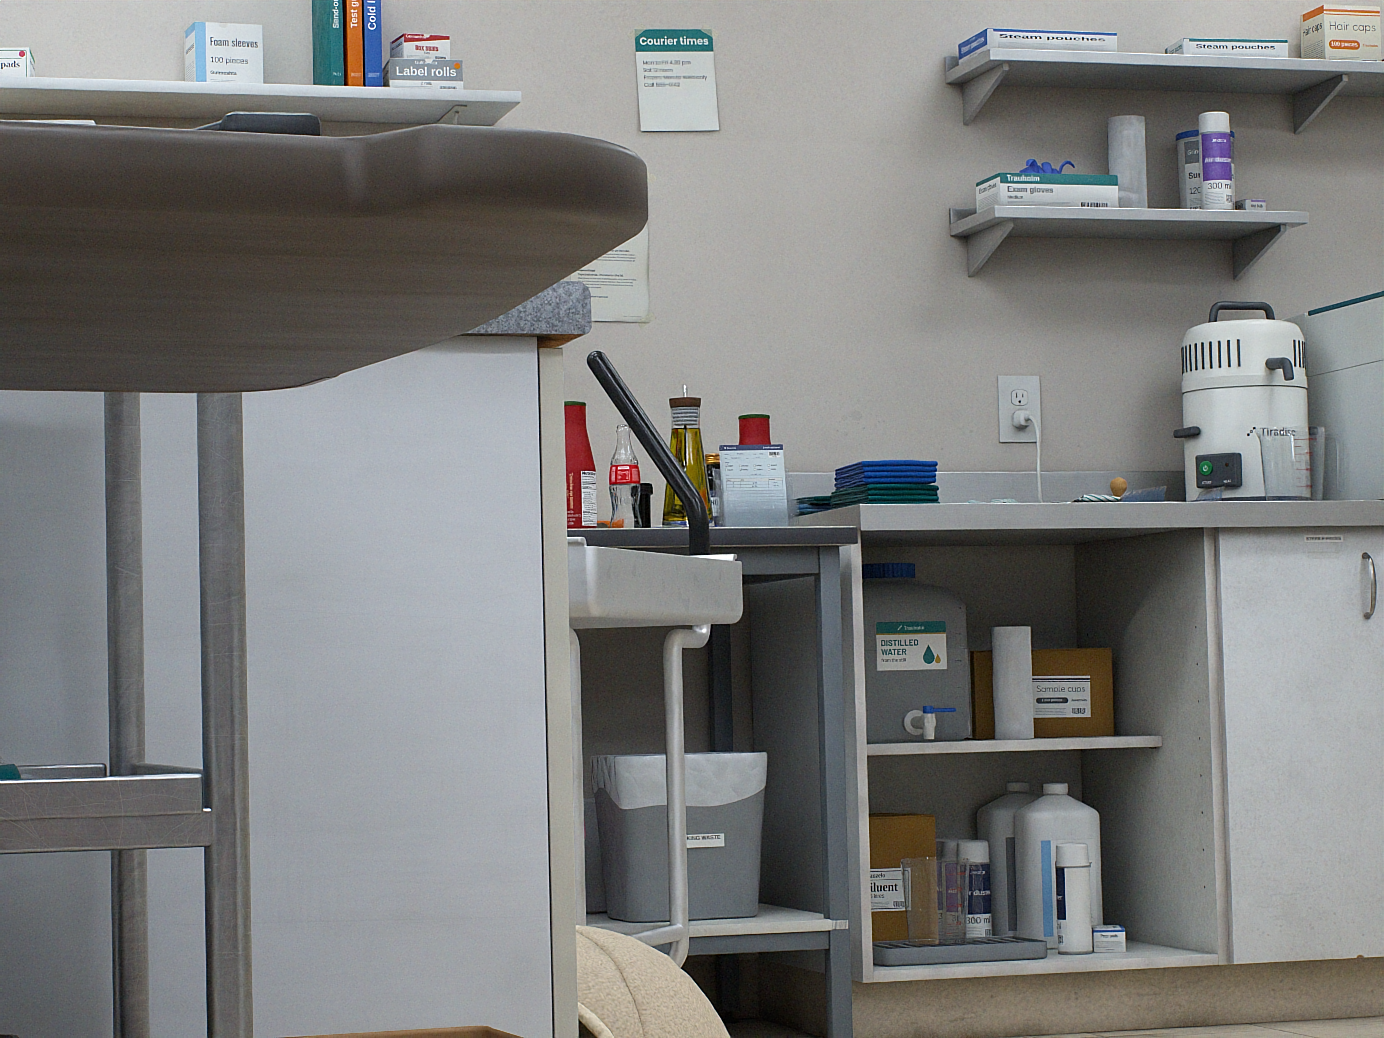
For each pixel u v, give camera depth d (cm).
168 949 234.0
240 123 301.0
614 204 94.0
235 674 175.8
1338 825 556.6
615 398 459.1
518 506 243.3
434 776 240.2
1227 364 593.6
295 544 238.4
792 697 568.5
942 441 607.1
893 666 566.6
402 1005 238.5
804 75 604.1
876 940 572.6
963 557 603.8
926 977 536.3
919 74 610.5
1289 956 552.5
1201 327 598.3
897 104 608.9
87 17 567.8
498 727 241.8
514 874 241.4
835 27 606.4
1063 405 614.4
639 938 422.7
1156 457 619.0
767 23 602.7
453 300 111.9
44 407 234.0
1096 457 615.6
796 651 566.1
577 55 592.1
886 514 534.0
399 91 558.4
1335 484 602.0
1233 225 605.5
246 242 96.9
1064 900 557.7
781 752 574.9
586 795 583.9
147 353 125.9
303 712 237.8
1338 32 621.1
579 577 395.4
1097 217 593.2
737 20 601.1
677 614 423.1
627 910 526.9
